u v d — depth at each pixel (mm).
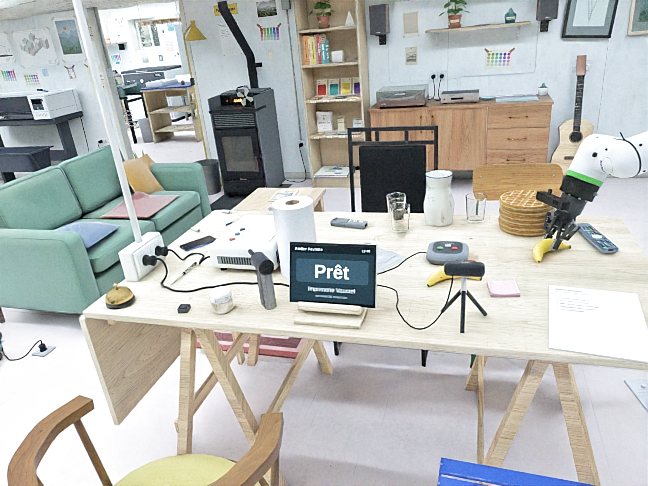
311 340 2131
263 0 4524
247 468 974
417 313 1322
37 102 5060
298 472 1795
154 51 9483
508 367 2208
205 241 1886
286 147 5049
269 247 1564
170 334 1940
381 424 1969
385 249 1688
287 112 4895
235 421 2057
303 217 1487
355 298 1322
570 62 4056
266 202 3243
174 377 2357
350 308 1299
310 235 1523
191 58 4938
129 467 1887
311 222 1516
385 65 4462
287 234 1502
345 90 4606
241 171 4579
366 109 4494
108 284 2805
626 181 4215
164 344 1905
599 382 2072
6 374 2501
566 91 4149
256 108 4310
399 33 4322
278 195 3341
